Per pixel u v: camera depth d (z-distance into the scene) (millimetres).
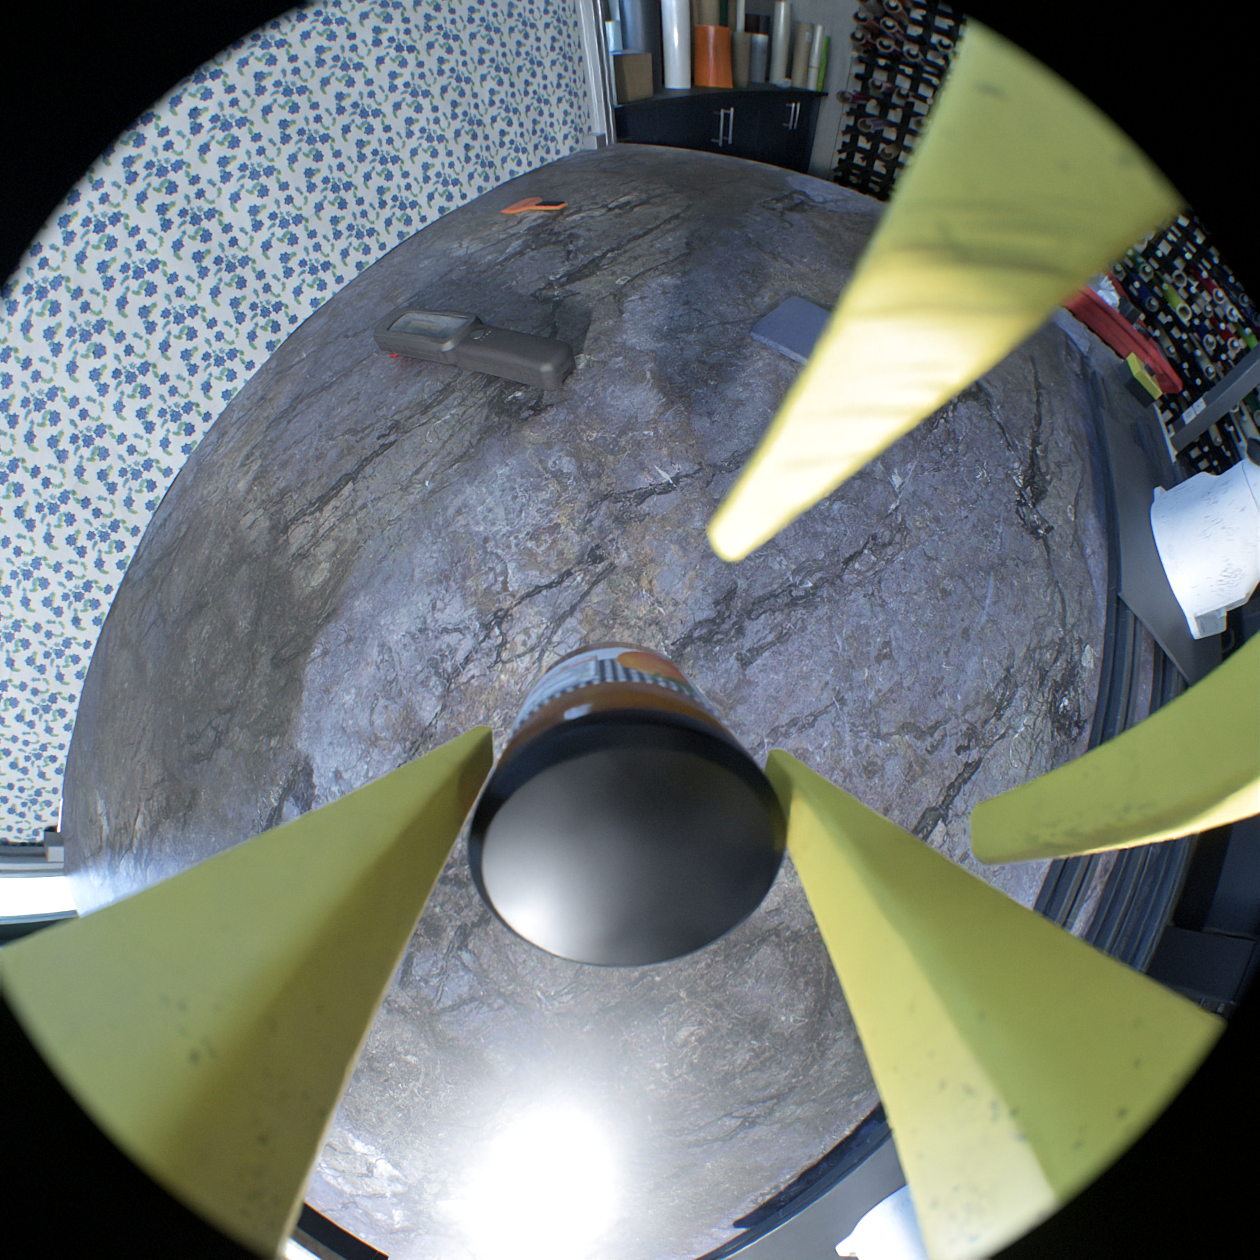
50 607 220
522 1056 197
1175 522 183
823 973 201
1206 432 909
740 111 803
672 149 510
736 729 244
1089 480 271
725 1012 200
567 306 347
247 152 142
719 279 349
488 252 398
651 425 299
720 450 290
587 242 385
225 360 336
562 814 72
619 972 212
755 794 74
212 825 244
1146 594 202
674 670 122
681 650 257
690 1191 150
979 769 223
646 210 408
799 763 91
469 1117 180
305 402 350
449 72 221
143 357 223
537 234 402
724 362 314
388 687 263
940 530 266
